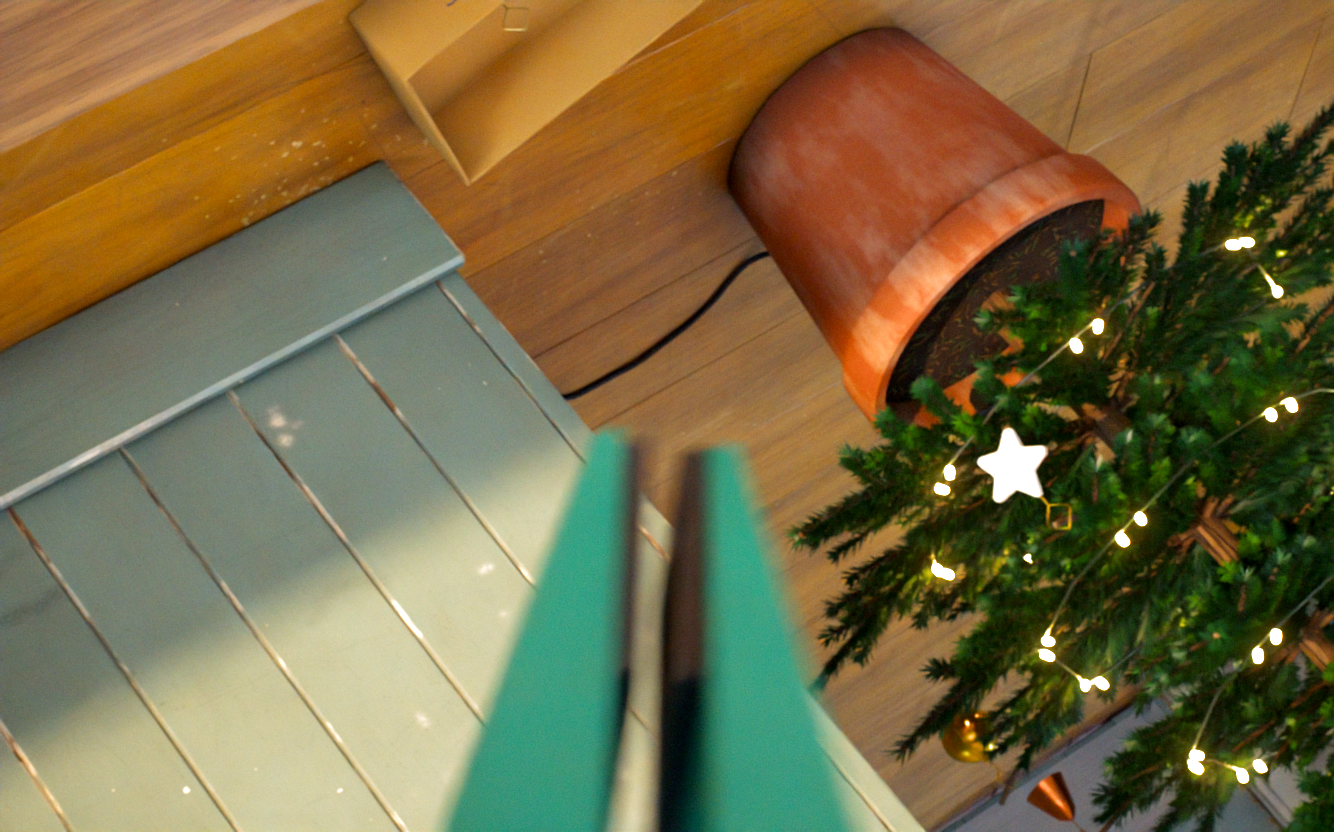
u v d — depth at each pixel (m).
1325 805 2.509
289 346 2.429
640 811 2.242
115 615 2.301
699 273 3.014
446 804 2.234
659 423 3.192
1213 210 2.636
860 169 2.779
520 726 0.182
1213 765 2.773
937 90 2.818
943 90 2.819
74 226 2.354
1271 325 2.502
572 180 2.747
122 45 0.911
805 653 3.899
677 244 2.946
